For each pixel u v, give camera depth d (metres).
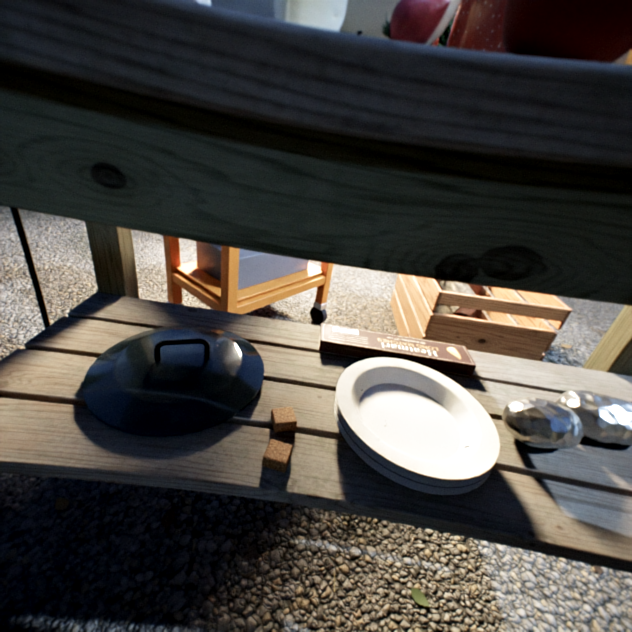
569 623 0.688
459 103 0.155
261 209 0.228
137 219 0.237
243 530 0.718
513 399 0.656
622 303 0.245
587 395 0.597
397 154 0.209
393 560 0.716
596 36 0.178
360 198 0.222
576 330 1.666
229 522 0.727
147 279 1.514
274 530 0.725
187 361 0.559
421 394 0.580
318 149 0.210
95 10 0.149
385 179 0.216
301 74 0.153
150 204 0.232
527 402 0.556
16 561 0.645
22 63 0.161
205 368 0.554
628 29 0.176
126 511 0.724
